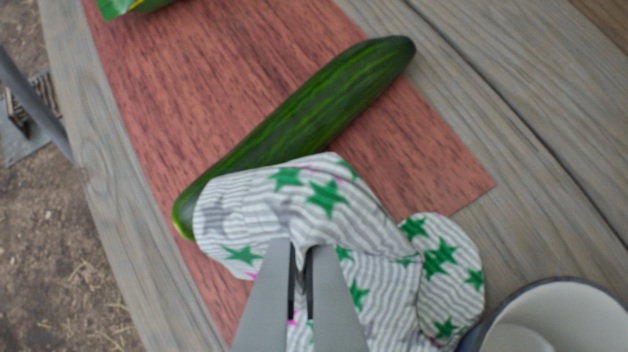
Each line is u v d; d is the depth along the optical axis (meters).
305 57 0.332
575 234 0.264
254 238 0.167
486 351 0.232
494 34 0.343
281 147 0.258
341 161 0.170
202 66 0.332
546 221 0.269
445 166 0.287
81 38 0.359
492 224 0.270
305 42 0.340
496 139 0.297
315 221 0.153
